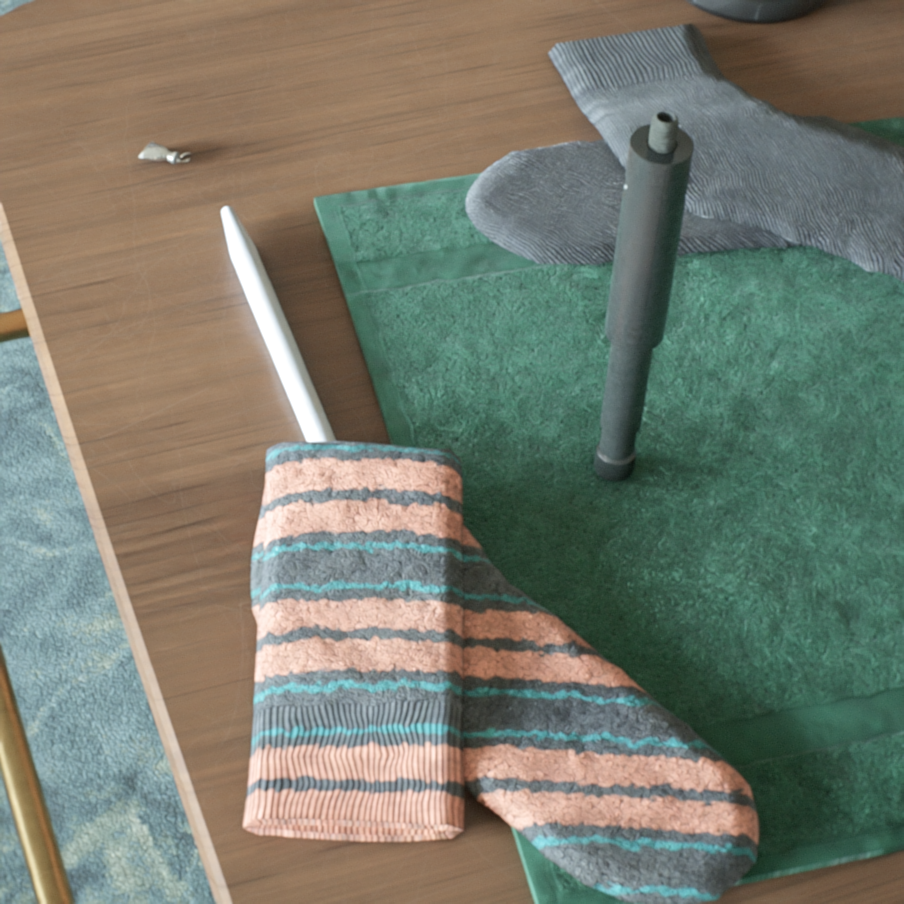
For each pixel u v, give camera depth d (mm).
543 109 1044
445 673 792
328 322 941
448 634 804
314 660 799
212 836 762
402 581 821
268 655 803
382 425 900
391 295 947
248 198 994
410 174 1009
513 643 809
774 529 861
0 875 1759
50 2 1093
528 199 980
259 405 906
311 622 810
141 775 1832
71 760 1840
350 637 805
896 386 917
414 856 758
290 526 838
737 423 900
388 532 834
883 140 1017
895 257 951
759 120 1011
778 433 897
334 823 761
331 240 970
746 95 1035
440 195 993
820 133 1006
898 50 1086
